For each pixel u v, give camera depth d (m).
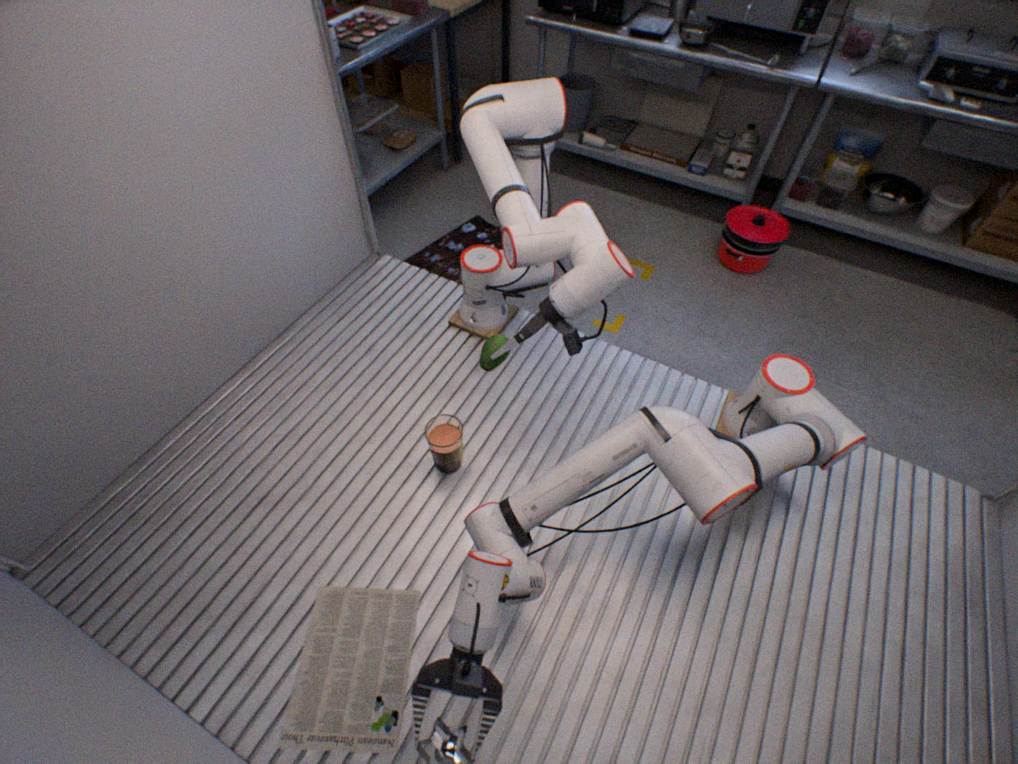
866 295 2.796
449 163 3.509
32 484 1.055
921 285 2.860
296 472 1.243
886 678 1.006
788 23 2.438
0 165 0.818
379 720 0.940
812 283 2.845
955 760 0.928
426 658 1.005
